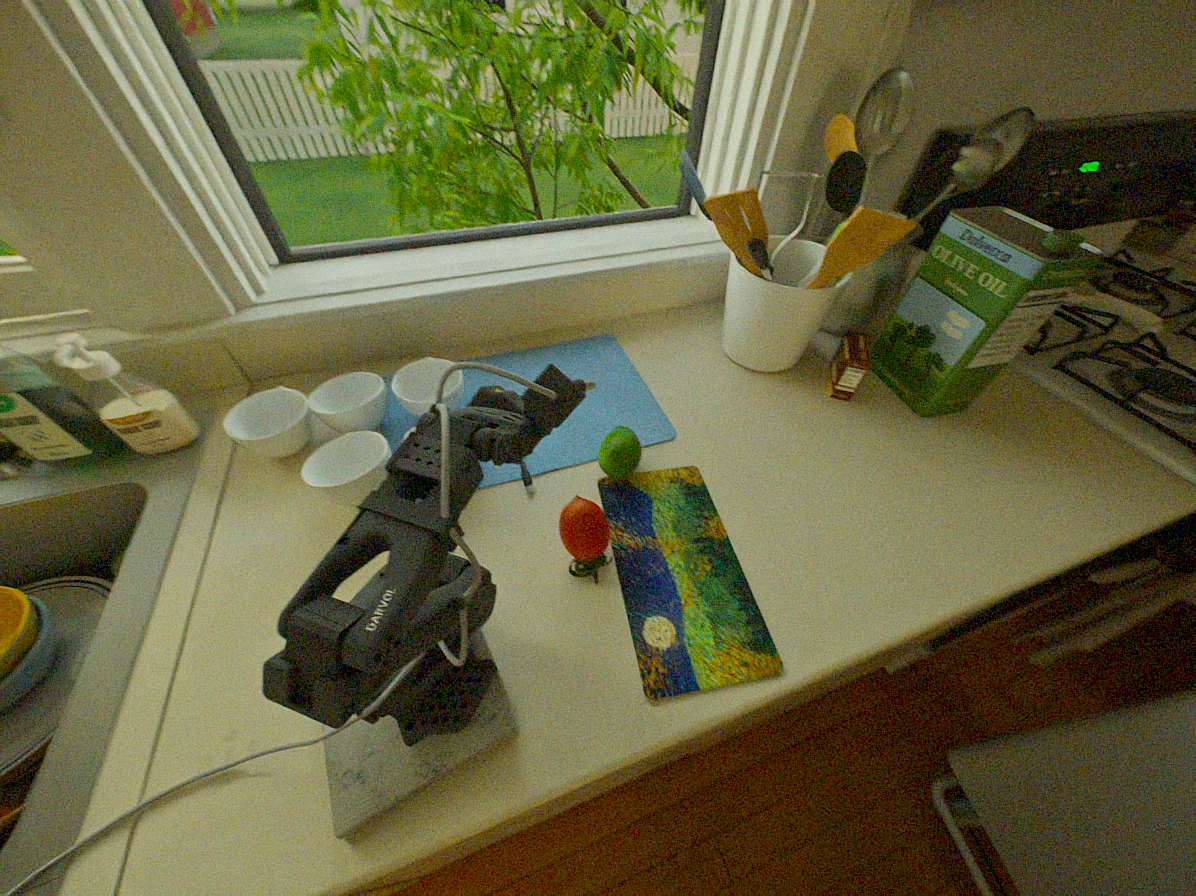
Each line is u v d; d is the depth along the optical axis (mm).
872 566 504
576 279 732
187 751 371
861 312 760
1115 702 1235
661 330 818
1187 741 631
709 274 844
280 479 564
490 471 578
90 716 383
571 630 446
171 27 526
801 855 1004
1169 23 819
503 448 304
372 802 340
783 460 609
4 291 564
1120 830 718
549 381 329
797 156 735
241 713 390
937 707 1215
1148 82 902
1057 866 819
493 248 795
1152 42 836
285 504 539
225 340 634
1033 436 654
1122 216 990
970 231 562
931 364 642
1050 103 856
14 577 597
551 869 978
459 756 361
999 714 1207
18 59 404
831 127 667
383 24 1563
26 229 498
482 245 805
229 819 343
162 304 577
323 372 710
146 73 500
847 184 703
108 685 399
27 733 485
